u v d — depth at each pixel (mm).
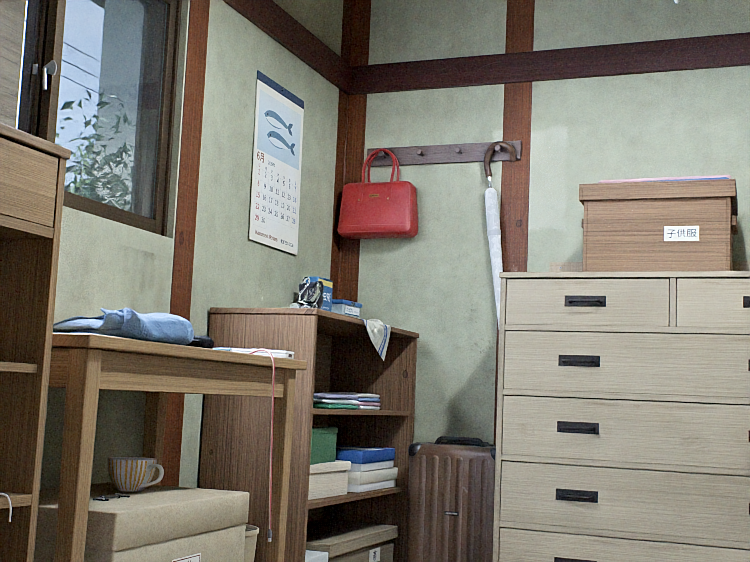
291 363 2549
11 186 1693
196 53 3003
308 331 2933
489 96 3845
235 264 3218
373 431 3762
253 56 3333
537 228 3717
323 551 3100
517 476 3187
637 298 3125
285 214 3525
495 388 3697
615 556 3055
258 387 2453
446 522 3469
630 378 3103
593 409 3130
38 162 1755
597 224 3226
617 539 3059
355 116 4032
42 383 1761
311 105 3746
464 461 3476
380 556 3515
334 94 3940
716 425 3000
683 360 3055
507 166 3784
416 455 3540
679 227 3139
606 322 3149
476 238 3794
